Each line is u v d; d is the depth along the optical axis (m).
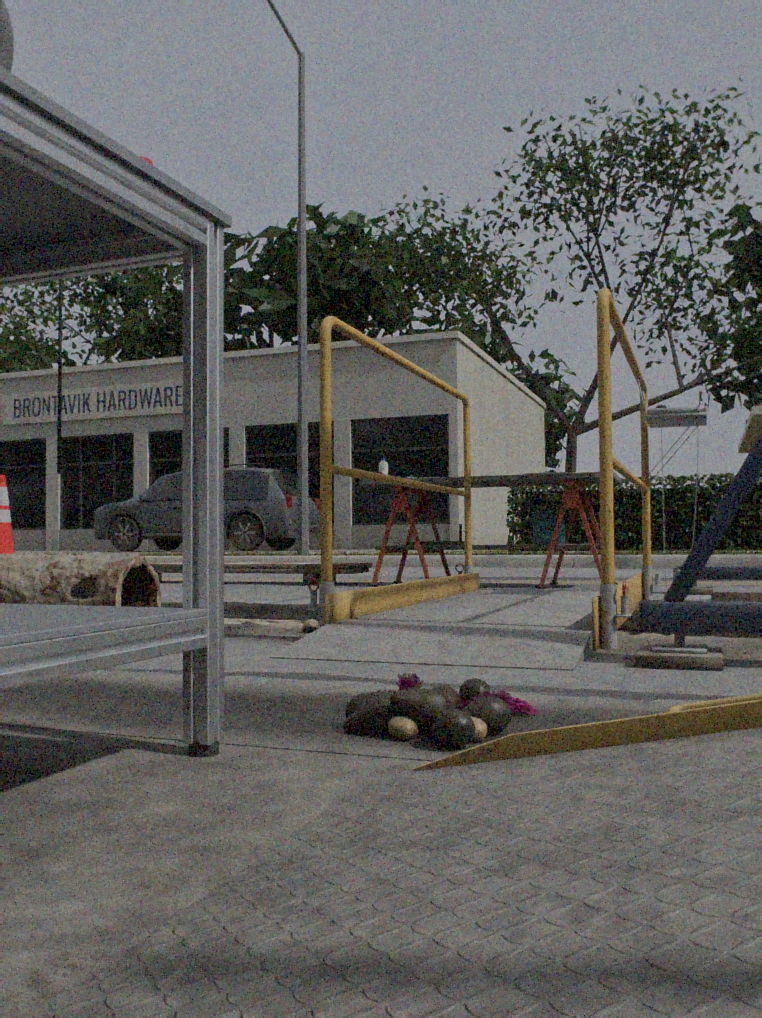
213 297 1.435
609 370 2.778
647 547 4.592
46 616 1.265
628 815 0.837
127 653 1.208
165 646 1.291
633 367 3.977
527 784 1.040
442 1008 0.521
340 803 1.132
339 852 0.903
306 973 0.611
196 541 1.425
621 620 3.484
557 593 4.582
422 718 1.507
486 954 0.586
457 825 0.920
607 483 2.760
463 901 0.694
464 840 0.861
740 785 0.862
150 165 1.263
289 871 0.869
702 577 5.375
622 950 0.552
